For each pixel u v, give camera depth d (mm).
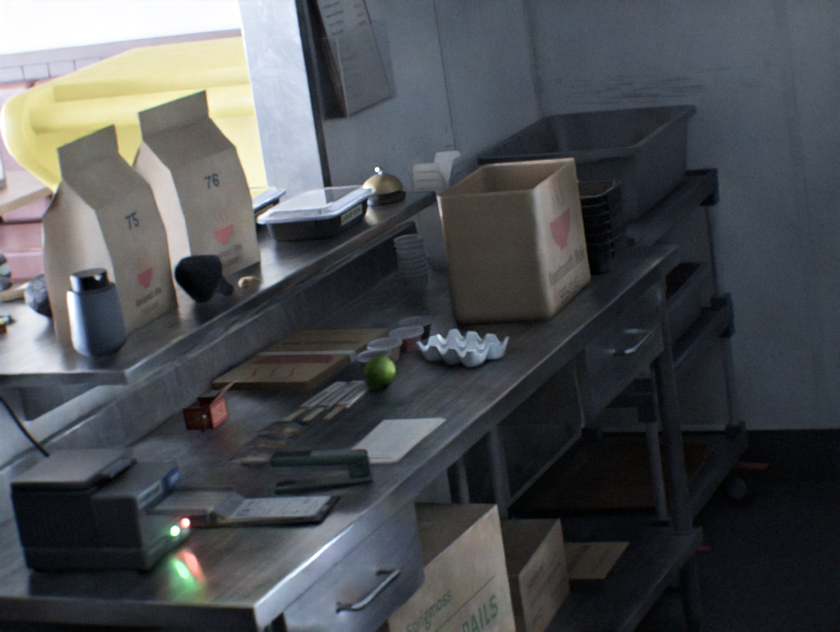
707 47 5276
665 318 4482
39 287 3627
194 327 3444
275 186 4427
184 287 3587
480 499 5059
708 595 4865
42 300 3627
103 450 3116
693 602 4623
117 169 3541
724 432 5529
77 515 2997
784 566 4963
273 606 2859
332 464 3243
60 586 2987
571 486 5227
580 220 4220
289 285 3717
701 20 5264
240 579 2916
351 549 3073
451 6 5010
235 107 4793
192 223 3699
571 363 4023
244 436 3579
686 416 5567
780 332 5403
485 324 4068
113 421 3593
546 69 5460
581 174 4843
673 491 4568
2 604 2985
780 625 4635
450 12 5003
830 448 5424
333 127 4441
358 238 3964
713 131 5330
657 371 4510
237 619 2829
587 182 4405
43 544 3031
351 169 4510
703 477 5155
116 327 3325
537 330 3970
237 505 3191
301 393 3786
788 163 5275
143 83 5009
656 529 4645
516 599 4074
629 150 4767
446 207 4028
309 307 4245
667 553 4496
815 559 4974
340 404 3658
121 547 2991
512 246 4006
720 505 5428
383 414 3587
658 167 4987
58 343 3474
